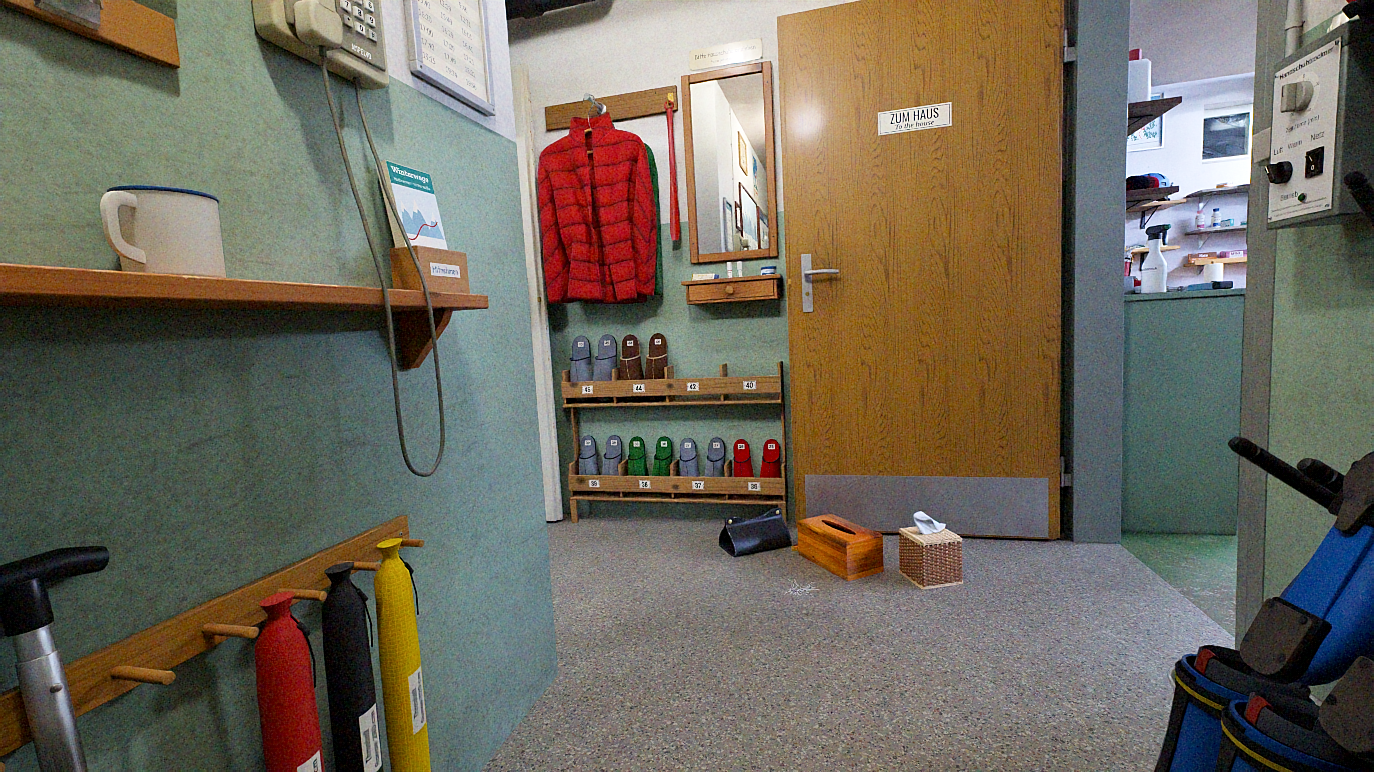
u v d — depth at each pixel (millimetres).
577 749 1235
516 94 2524
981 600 1772
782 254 2444
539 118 2658
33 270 468
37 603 528
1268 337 1149
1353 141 850
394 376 819
